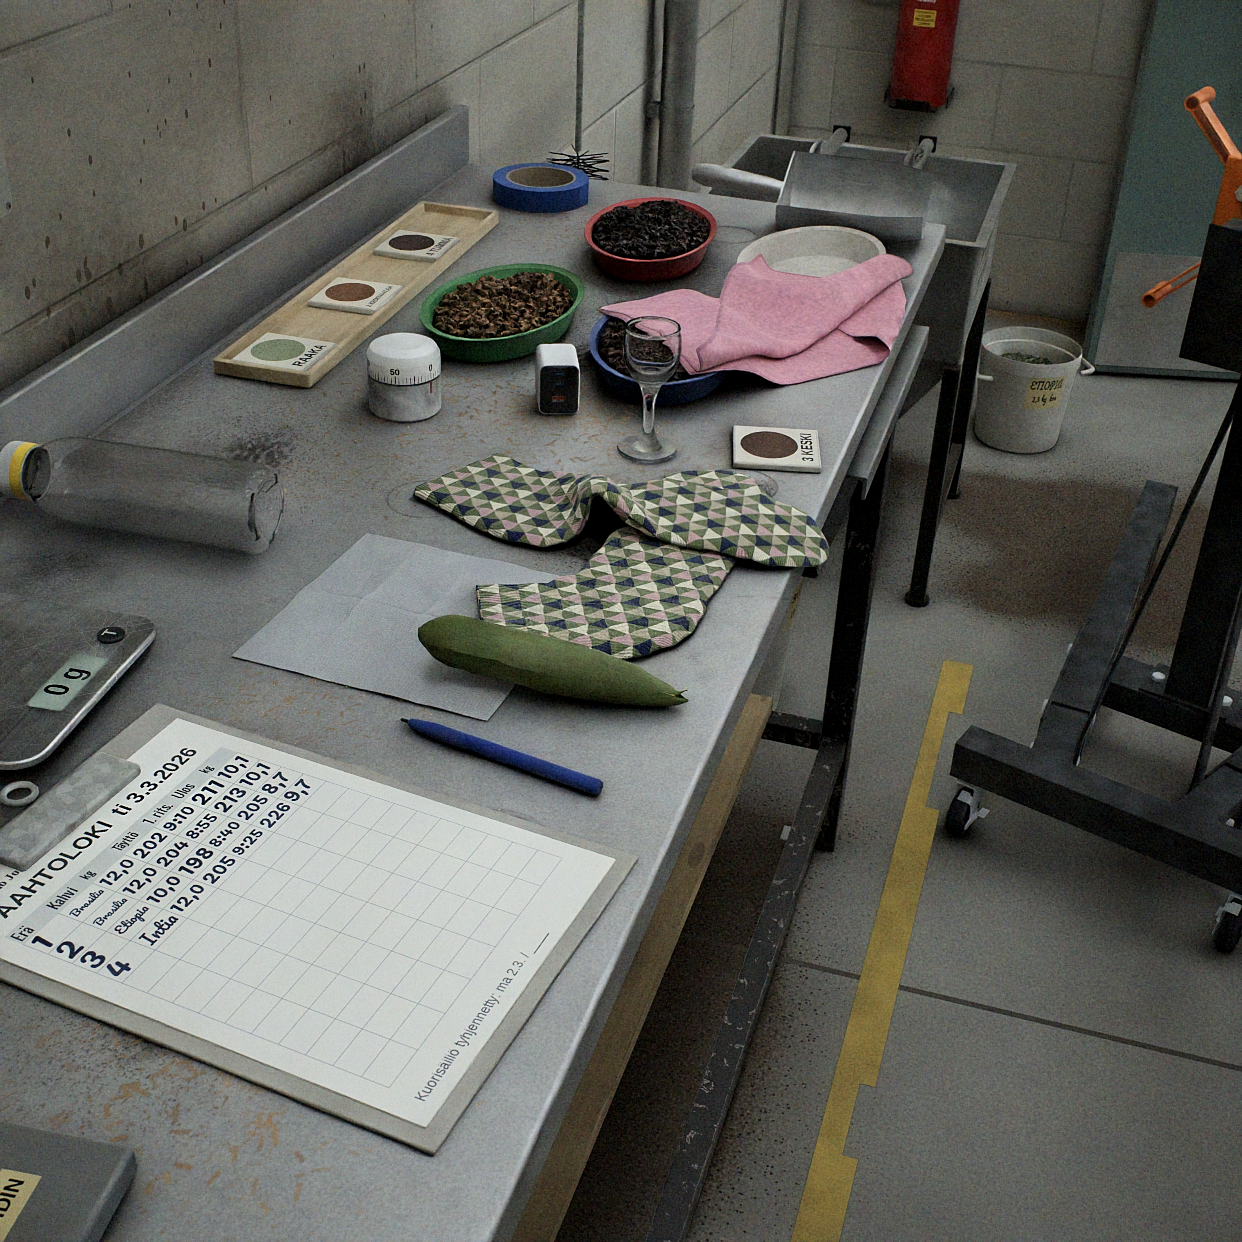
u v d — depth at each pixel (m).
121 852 0.900
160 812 0.931
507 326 1.500
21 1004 0.808
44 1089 0.763
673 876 1.940
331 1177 0.727
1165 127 3.530
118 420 1.373
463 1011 0.809
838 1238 1.778
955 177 2.982
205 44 1.453
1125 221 3.642
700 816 2.038
